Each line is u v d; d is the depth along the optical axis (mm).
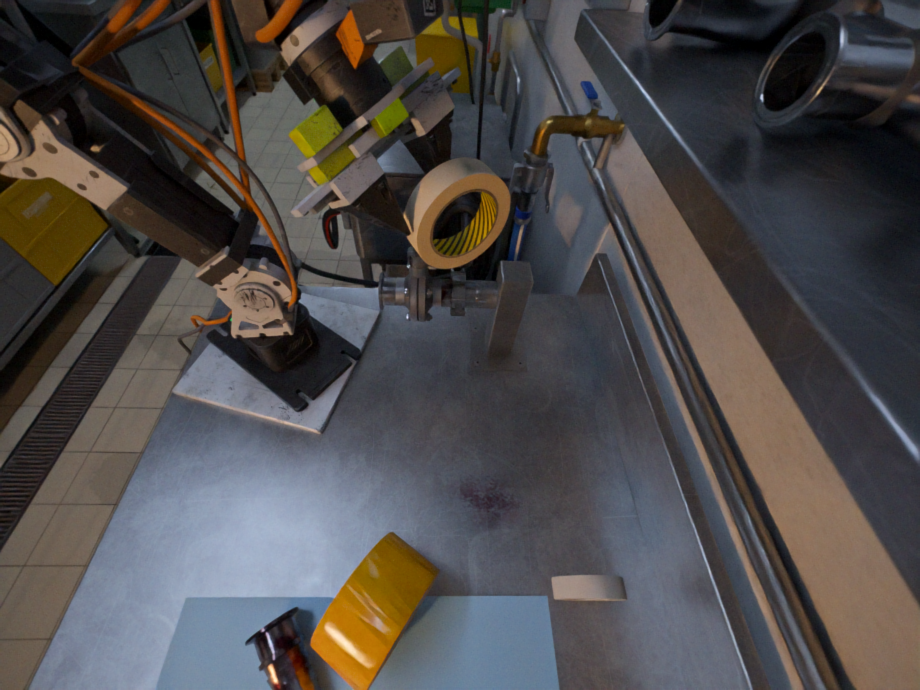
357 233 1111
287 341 516
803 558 301
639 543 452
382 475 483
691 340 439
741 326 368
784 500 319
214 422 513
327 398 534
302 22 249
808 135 218
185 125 2244
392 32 228
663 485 421
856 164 200
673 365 430
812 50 207
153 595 397
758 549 315
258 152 2624
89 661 364
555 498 478
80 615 385
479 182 351
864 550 259
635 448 480
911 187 188
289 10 208
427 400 550
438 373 579
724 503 384
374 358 589
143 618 386
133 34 311
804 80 220
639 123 249
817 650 273
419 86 310
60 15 1632
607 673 380
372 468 488
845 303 136
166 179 365
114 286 1830
